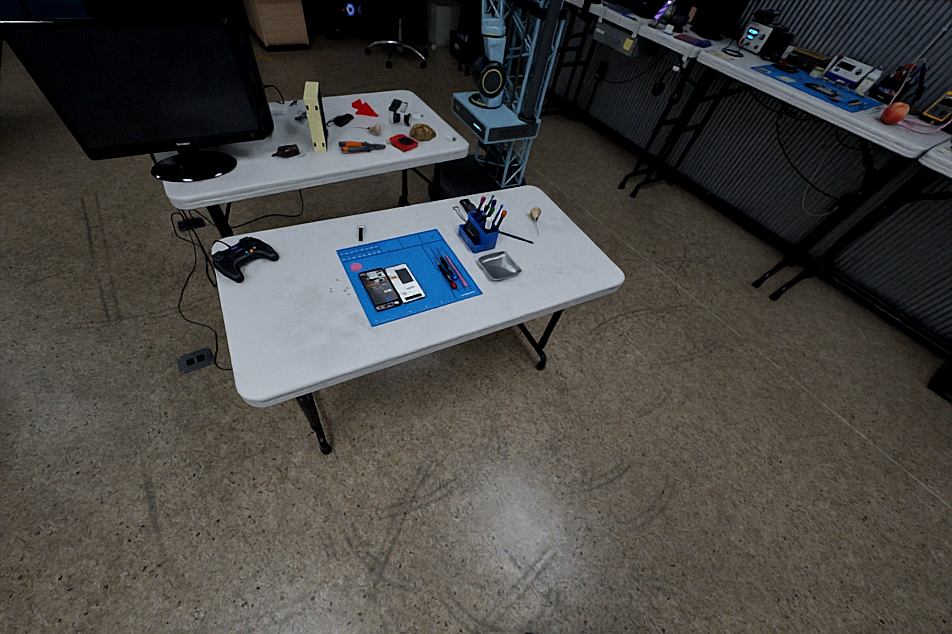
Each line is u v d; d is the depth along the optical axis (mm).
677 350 1886
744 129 2462
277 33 3390
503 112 1684
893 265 2126
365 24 3951
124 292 1677
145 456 1283
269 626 1059
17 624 998
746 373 1852
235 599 1085
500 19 1446
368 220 1217
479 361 1694
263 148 1392
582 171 2874
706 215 2713
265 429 1390
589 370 1742
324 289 1017
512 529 1291
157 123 1105
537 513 1332
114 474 1239
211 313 1668
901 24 1793
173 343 1555
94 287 1673
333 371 870
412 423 1476
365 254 1116
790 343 2020
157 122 1103
